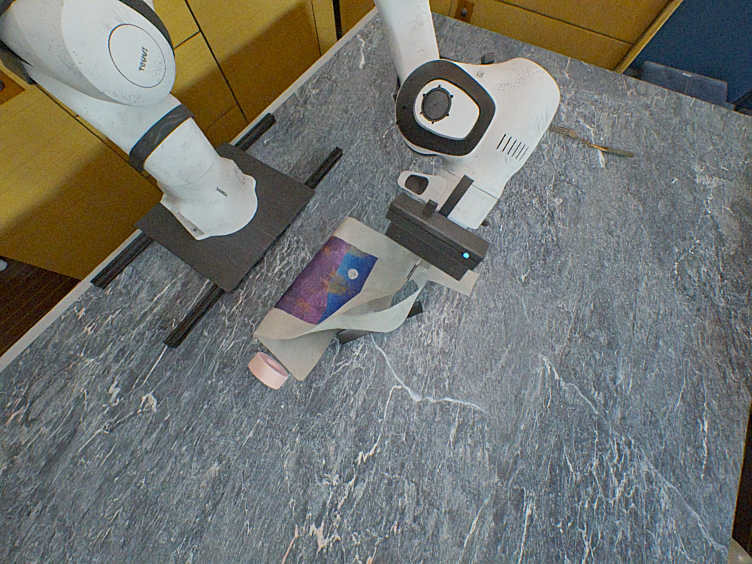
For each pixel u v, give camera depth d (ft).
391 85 2.465
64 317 1.756
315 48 4.330
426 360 1.604
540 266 1.799
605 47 2.804
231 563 1.296
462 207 1.077
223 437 1.487
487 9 3.122
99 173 2.896
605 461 1.404
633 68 3.633
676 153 2.106
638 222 1.898
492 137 0.961
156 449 1.475
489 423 1.479
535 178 2.055
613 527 1.308
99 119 1.123
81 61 0.750
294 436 1.480
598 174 2.053
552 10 2.820
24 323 4.117
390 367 1.595
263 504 1.375
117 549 1.326
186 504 1.383
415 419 1.495
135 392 1.582
